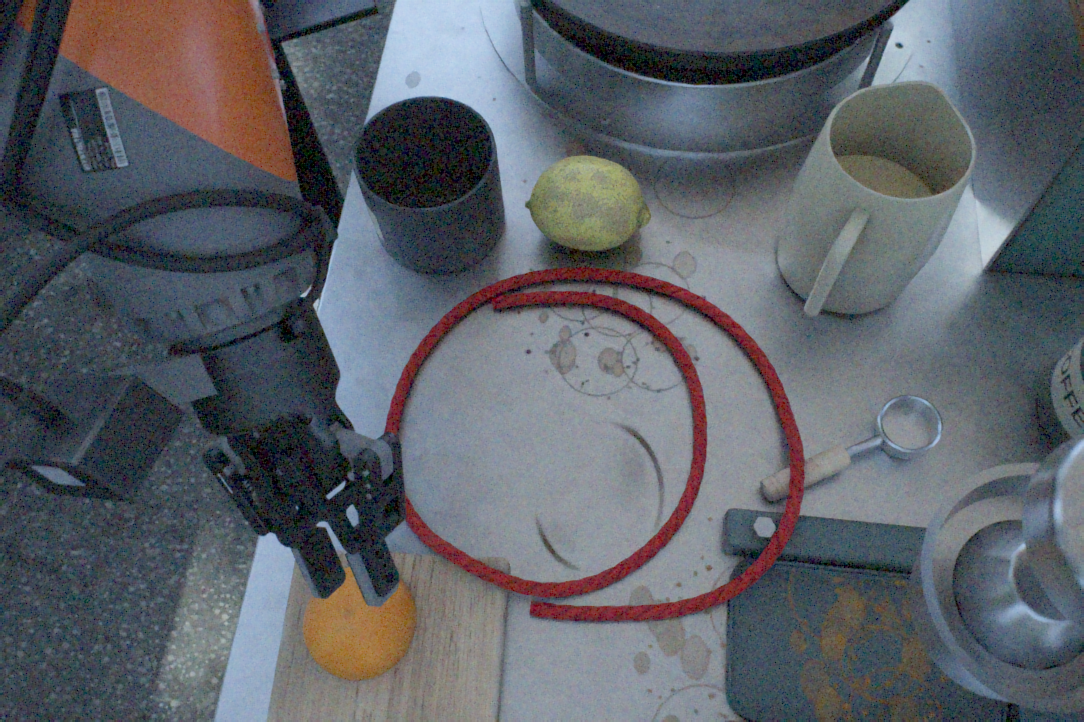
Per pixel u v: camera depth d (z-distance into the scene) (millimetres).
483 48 862
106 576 1581
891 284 679
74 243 371
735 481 671
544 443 688
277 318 453
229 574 1577
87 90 366
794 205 676
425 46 865
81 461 367
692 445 684
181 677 1504
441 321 724
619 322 731
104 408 380
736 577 623
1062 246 701
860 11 739
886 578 633
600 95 820
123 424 383
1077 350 638
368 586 505
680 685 611
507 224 775
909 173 707
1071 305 727
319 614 590
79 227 406
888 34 737
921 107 655
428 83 845
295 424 469
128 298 421
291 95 1194
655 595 637
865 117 669
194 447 1681
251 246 420
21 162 361
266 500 503
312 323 467
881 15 729
